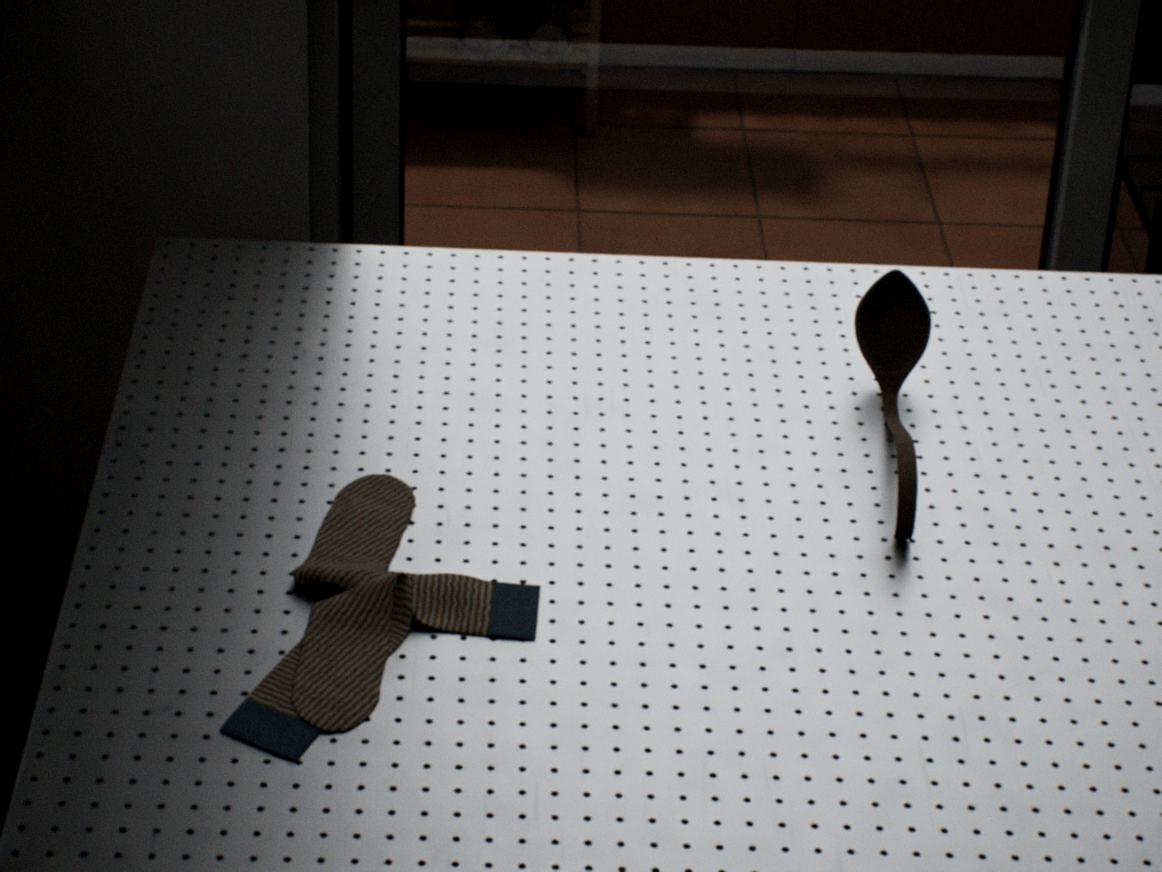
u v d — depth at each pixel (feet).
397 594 6.687
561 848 5.974
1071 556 7.098
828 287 8.318
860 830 6.086
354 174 9.136
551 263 8.356
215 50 8.647
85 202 8.885
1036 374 7.920
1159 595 6.964
